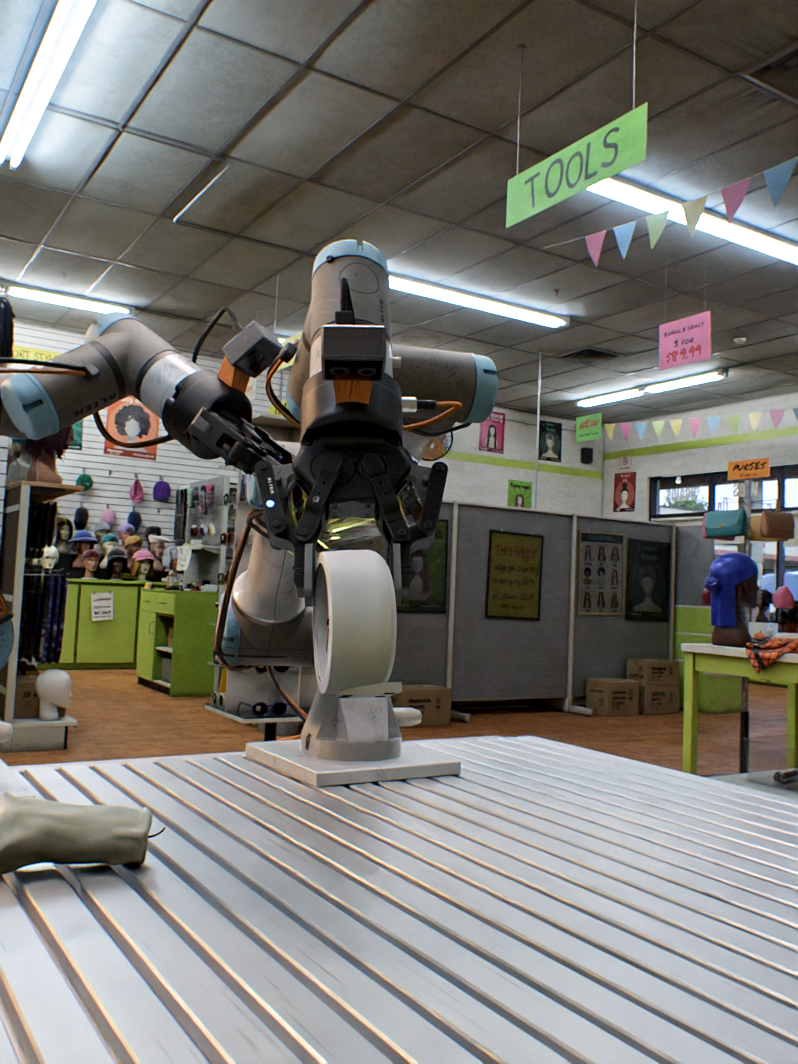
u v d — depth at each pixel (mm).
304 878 717
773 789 3370
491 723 6746
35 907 632
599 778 1154
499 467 13303
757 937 630
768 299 8084
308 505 620
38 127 5536
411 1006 517
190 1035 482
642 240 6876
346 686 564
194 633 7579
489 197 6238
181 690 7503
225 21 4399
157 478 10654
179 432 853
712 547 7992
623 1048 467
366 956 569
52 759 4770
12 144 5666
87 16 4274
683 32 4328
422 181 6048
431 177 5981
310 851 792
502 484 13320
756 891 732
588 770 1203
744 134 5261
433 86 4889
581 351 10159
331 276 715
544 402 12816
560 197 4155
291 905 653
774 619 11663
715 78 4700
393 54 4579
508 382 11740
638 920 653
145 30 4502
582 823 923
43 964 537
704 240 6823
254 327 849
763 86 4754
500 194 6186
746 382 11170
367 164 5837
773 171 4962
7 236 7360
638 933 631
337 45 4546
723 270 7424
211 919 620
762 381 11080
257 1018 482
